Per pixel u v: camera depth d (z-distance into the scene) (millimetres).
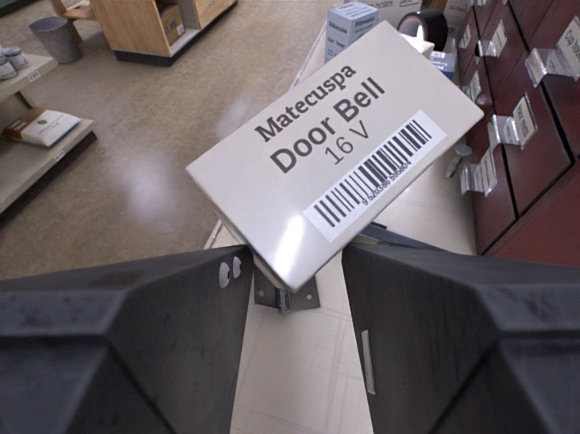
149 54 2370
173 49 2365
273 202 98
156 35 2215
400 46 116
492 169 366
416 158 106
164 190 1594
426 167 106
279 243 95
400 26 624
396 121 109
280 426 265
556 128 264
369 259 76
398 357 55
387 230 360
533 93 313
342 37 529
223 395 71
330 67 112
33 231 1446
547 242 291
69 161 1723
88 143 1817
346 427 264
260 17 3000
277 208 98
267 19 2966
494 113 403
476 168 400
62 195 1586
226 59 2474
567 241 283
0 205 1374
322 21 2911
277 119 105
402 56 116
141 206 1529
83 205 1541
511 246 309
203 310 58
